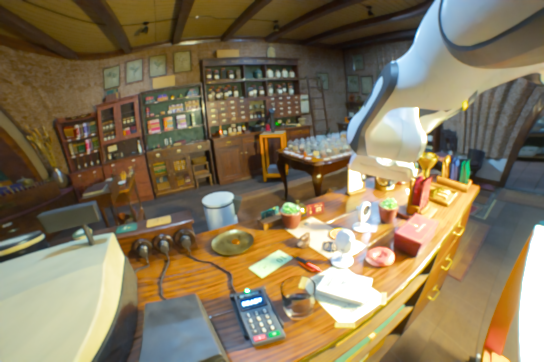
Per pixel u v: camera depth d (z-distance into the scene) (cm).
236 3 244.6
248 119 439.8
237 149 411.7
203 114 399.5
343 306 47.4
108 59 292.3
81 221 39.8
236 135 401.7
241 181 428.1
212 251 75.8
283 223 87.9
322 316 45.4
